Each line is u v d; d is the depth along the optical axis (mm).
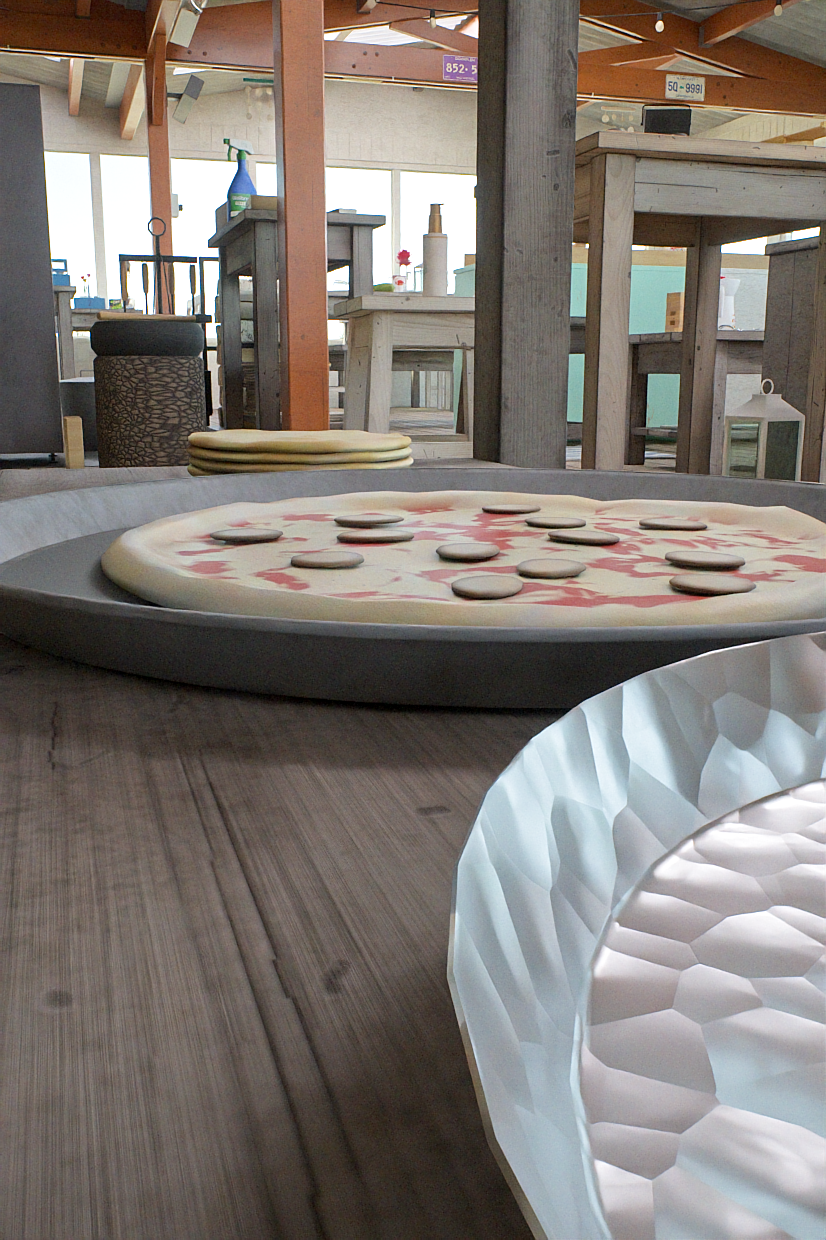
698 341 2846
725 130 9697
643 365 3820
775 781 202
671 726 189
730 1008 135
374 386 2200
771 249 2792
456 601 333
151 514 546
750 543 456
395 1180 111
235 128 9401
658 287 4855
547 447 980
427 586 360
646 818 175
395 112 9766
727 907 160
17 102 3650
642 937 152
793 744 207
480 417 1002
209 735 247
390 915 165
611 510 546
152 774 223
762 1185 105
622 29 7510
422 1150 115
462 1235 104
